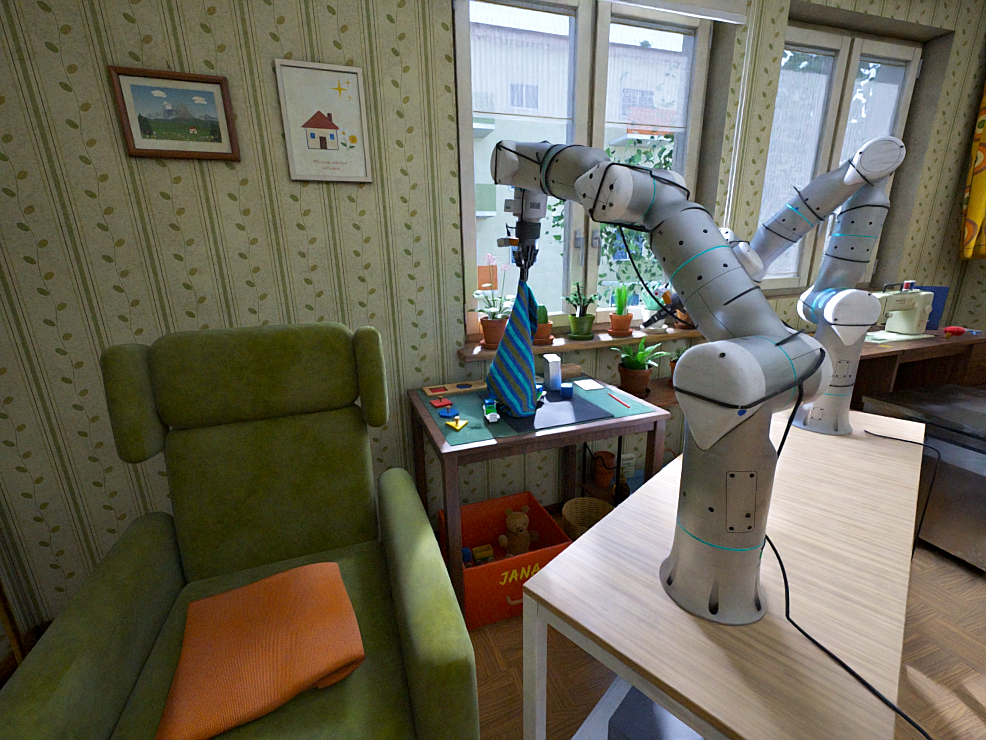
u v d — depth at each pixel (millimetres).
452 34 1529
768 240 1287
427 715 682
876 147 1121
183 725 703
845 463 1116
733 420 571
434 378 1692
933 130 2257
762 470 600
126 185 1243
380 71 1379
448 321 1654
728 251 683
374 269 1519
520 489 1959
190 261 1337
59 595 1447
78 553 1435
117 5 1149
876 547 808
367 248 1495
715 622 653
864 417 1405
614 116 1794
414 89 1423
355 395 1132
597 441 2038
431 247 1565
